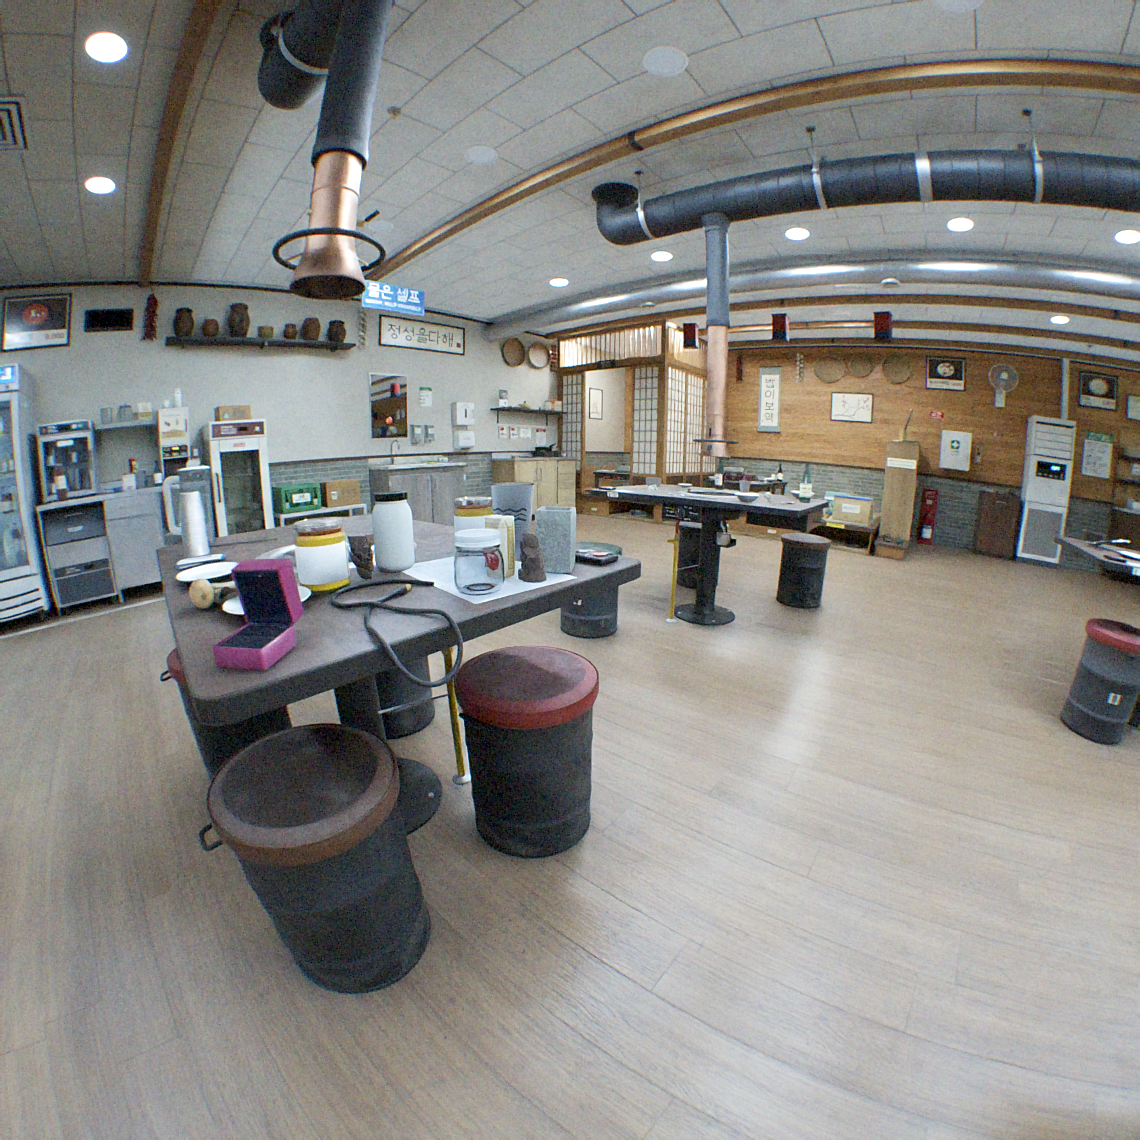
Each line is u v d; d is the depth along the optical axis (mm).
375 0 595
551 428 6938
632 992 684
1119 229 1300
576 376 6583
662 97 1526
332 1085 446
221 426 3060
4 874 539
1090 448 3797
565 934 818
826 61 1106
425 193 2381
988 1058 393
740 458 7109
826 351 5871
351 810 594
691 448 6605
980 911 707
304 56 810
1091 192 922
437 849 1034
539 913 870
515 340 6022
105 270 2169
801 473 6538
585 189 2451
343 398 4411
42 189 1052
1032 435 4073
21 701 1253
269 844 509
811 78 1230
